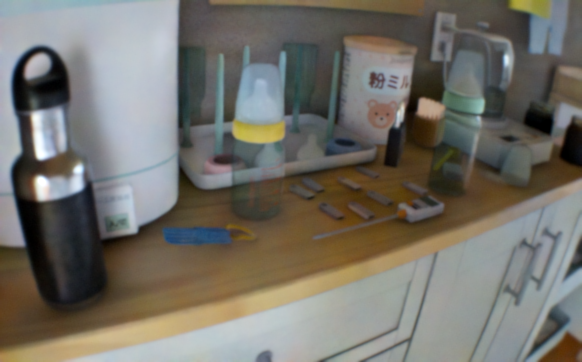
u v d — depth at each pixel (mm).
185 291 394
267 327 440
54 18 336
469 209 577
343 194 596
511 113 1275
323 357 519
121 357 365
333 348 521
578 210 788
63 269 325
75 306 343
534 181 685
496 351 851
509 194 630
